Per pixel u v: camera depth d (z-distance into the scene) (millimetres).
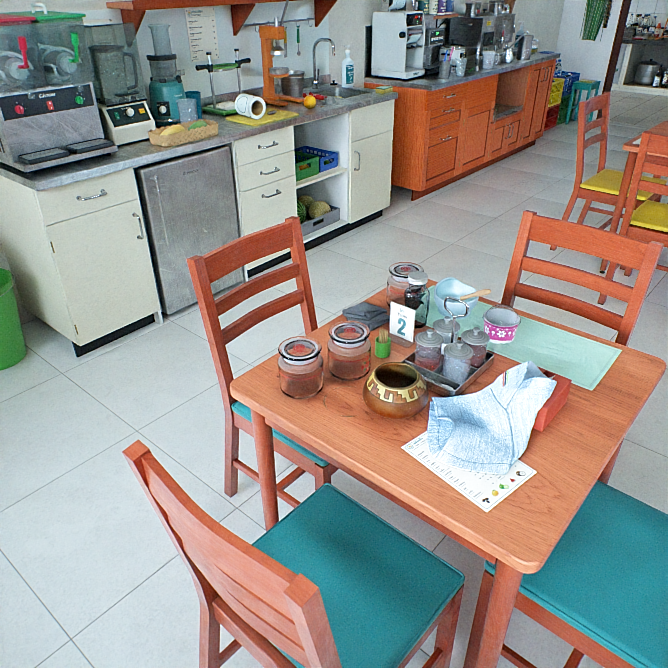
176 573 1764
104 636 1600
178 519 891
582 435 1172
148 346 2824
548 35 6428
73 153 2419
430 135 4279
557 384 1217
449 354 1279
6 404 2457
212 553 838
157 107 2913
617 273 3447
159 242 2796
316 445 1178
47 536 1883
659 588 1208
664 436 2257
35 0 2549
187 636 1598
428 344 1313
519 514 1005
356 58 4223
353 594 1206
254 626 957
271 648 1138
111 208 2543
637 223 2934
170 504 895
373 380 1199
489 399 1225
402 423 1208
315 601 728
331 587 1220
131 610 1664
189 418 2371
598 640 1128
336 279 3412
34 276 2677
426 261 3609
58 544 1857
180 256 2920
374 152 3833
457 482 1067
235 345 2825
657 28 8136
